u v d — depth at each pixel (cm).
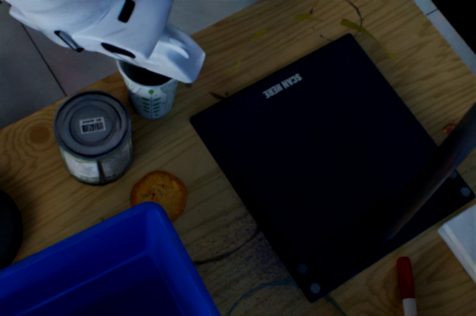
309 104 100.7
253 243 94.1
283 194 95.5
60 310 88.2
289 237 93.4
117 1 68.2
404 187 97.4
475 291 94.5
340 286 93.0
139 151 97.3
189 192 95.8
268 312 91.0
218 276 92.0
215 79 102.3
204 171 97.1
